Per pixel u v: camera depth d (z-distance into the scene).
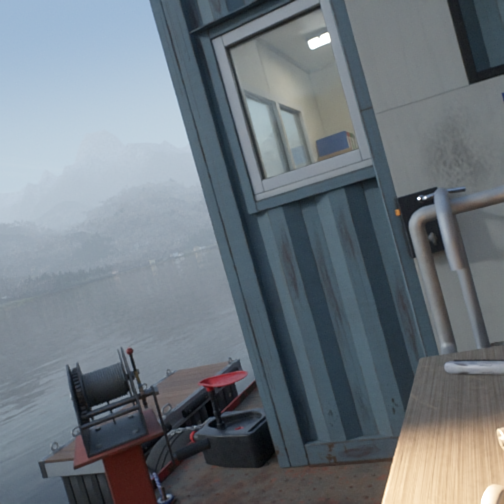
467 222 1.595
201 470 2.565
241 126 2.192
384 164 1.619
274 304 2.289
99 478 3.626
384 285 2.082
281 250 2.202
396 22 1.581
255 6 2.090
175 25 2.243
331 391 2.203
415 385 0.686
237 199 2.266
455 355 0.759
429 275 0.829
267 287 2.290
